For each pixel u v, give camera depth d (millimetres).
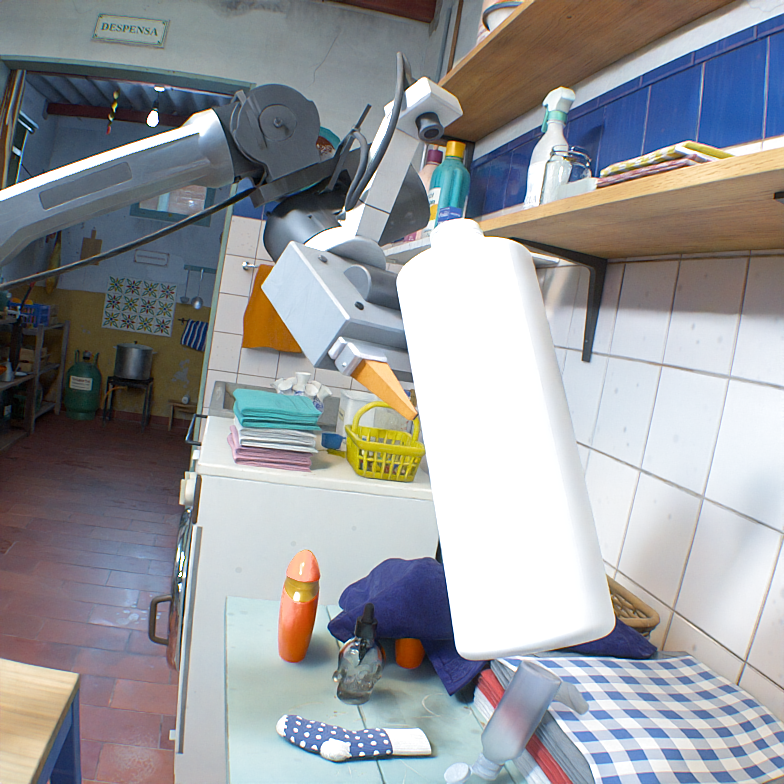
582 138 1289
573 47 1153
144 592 2676
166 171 441
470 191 1938
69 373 5559
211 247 5912
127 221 5719
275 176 456
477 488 343
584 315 1212
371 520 1522
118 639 2255
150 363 5650
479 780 601
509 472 339
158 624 2434
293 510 1482
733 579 759
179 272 5885
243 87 2627
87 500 3643
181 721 1503
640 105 1085
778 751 548
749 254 805
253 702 676
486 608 329
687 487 874
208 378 2776
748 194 559
